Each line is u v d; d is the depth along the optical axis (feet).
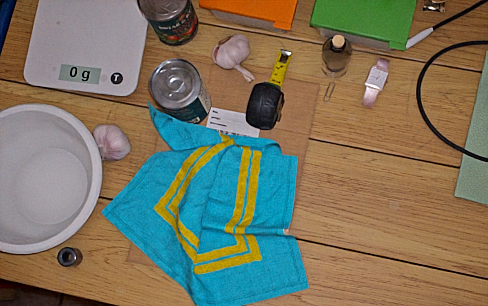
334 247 2.923
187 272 2.875
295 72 3.091
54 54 3.143
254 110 2.825
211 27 3.169
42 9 3.194
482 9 3.078
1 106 3.176
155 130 3.090
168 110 2.796
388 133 2.999
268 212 2.945
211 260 2.923
